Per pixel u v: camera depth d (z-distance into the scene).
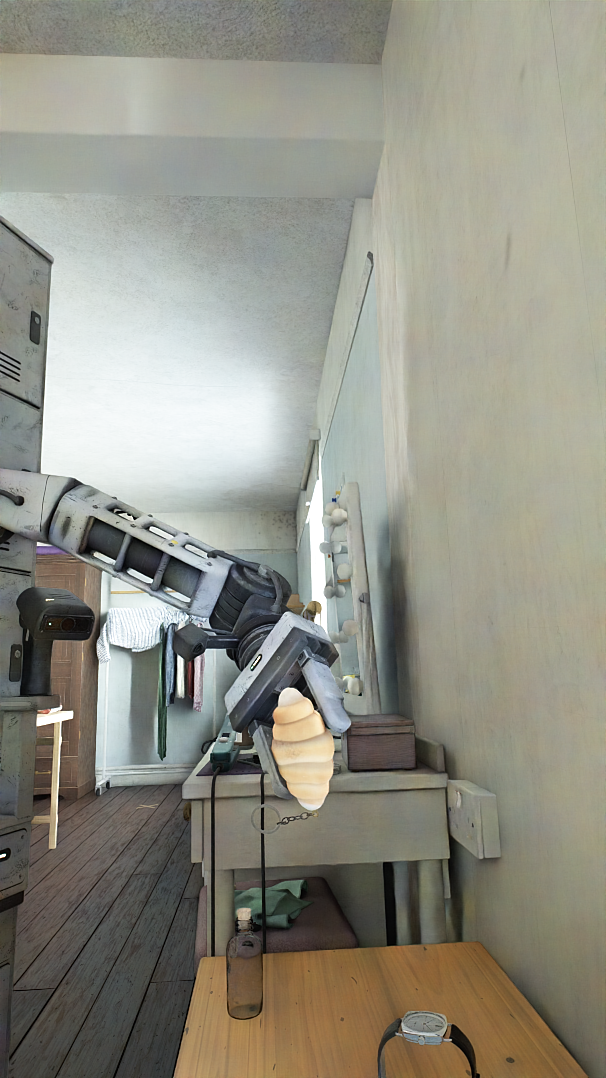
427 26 1.278
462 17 1.062
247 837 1.092
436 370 1.253
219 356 3.339
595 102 0.651
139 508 6.272
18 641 1.117
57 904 2.838
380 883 1.747
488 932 1.009
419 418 1.394
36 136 1.668
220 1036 0.681
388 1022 0.698
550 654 0.774
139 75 1.708
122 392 3.724
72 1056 1.686
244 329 3.086
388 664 1.790
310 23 1.643
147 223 2.347
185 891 2.959
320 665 0.587
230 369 3.485
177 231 2.394
